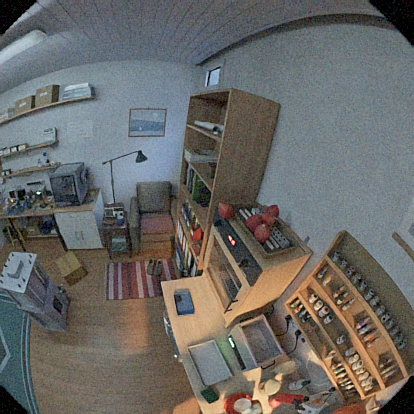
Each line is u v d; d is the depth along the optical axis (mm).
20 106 972
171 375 1086
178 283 1159
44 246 1978
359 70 295
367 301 355
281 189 909
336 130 523
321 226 664
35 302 797
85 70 1331
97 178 2261
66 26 318
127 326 1455
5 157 1263
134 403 716
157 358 1223
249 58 945
